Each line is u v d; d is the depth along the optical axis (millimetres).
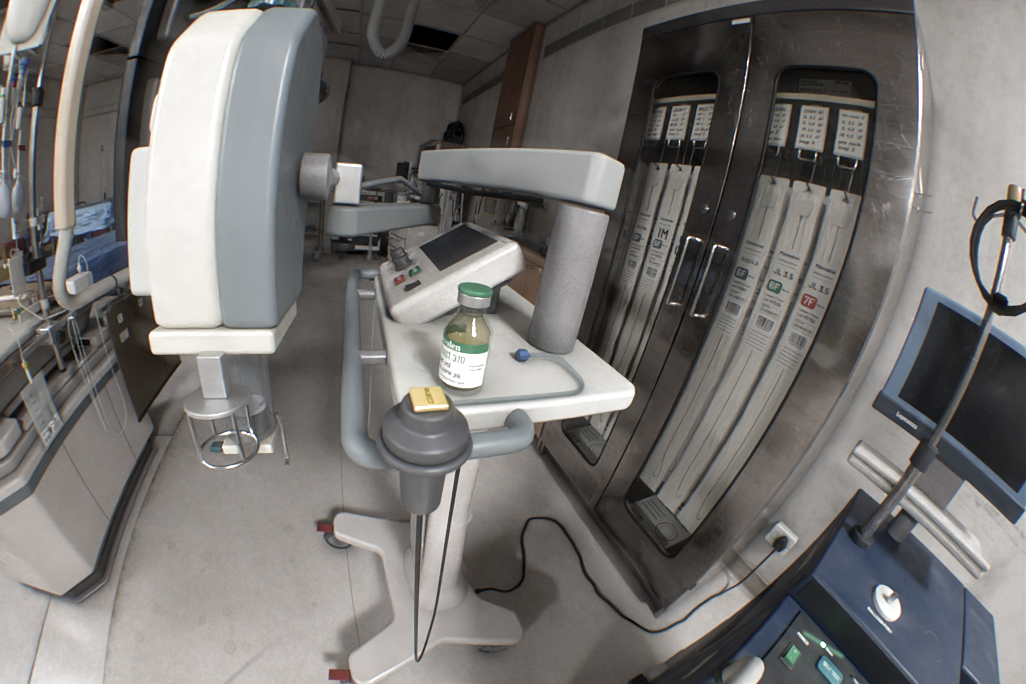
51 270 524
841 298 501
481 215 3691
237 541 876
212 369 235
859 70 336
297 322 2472
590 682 709
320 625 734
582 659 780
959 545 135
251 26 166
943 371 237
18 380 343
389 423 206
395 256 632
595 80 1835
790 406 609
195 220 200
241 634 611
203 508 928
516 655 779
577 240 408
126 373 812
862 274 453
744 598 969
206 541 823
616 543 1188
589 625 892
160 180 174
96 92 1987
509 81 2772
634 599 989
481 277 489
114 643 338
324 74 3469
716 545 746
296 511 1072
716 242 783
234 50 164
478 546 1132
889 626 146
